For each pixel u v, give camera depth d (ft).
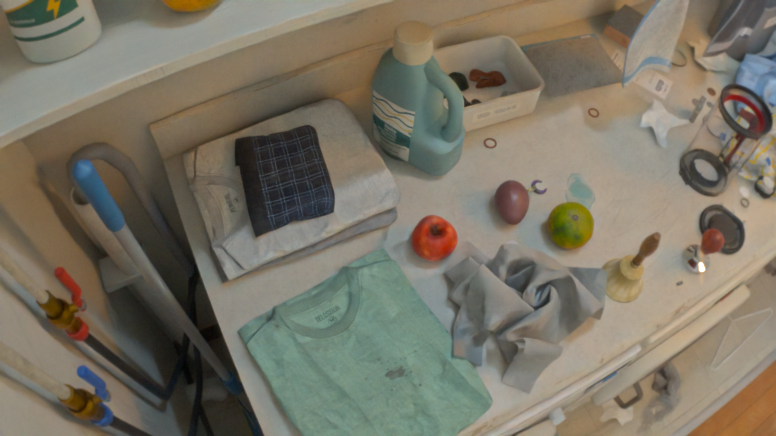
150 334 4.671
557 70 3.778
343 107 3.552
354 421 2.694
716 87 3.971
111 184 3.548
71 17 1.735
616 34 4.105
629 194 3.444
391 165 3.521
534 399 2.823
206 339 5.898
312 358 2.861
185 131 3.420
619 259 3.169
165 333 5.415
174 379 3.899
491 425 2.768
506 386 2.845
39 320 2.267
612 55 4.078
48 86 1.793
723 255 3.227
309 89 3.635
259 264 3.031
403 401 2.759
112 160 3.017
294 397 2.732
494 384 2.851
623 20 4.112
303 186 3.218
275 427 2.725
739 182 3.514
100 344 2.656
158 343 4.853
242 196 3.269
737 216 3.374
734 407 5.545
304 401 2.726
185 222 3.303
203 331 5.724
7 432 1.525
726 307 4.004
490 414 2.771
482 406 2.709
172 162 3.519
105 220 2.232
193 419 3.881
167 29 1.921
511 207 3.186
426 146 3.252
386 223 3.240
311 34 3.360
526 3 3.897
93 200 2.108
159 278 2.785
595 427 5.517
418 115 3.141
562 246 3.166
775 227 3.334
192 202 3.373
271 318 2.979
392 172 3.495
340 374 2.823
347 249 3.233
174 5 1.857
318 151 3.333
